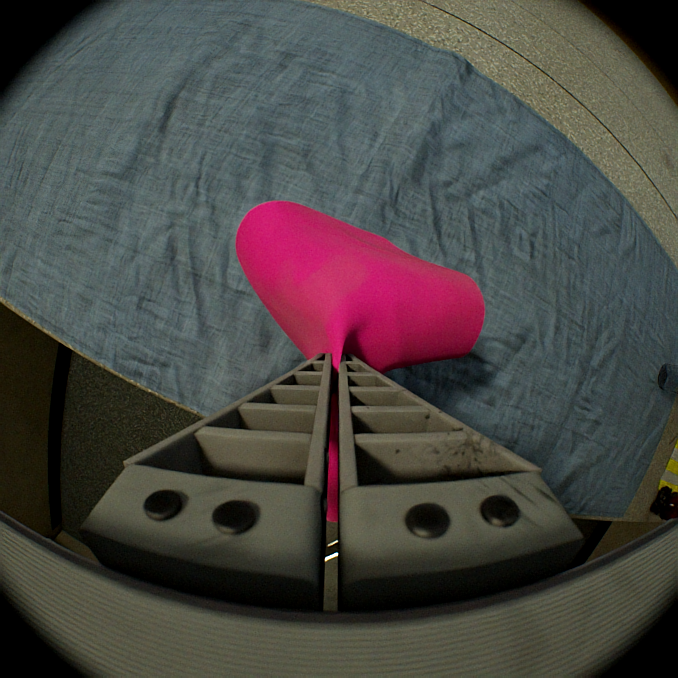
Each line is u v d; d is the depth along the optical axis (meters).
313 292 0.098
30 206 0.184
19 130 0.163
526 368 0.259
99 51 0.166
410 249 0.229
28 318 0.198
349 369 0.087
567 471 0.285
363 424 0.055
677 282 0.286
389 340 0.099
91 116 0.181
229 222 0.215
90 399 1.059
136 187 0.201
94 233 0.199
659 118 0.258
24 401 0.760
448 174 0.230
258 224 0.138
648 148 0.258
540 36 0.220
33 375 0.796
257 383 0.230
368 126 0.218
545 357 0.260
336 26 0.199
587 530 1.529
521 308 0.251
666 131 0.262
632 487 0.318
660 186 0.267
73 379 1.038
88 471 1.087
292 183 0.217
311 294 0.099
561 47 0.225
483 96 0.224
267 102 0.205
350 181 0.222
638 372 0.286
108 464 1.098
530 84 0.228
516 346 0.255
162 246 0.210
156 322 0.217
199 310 0.220
